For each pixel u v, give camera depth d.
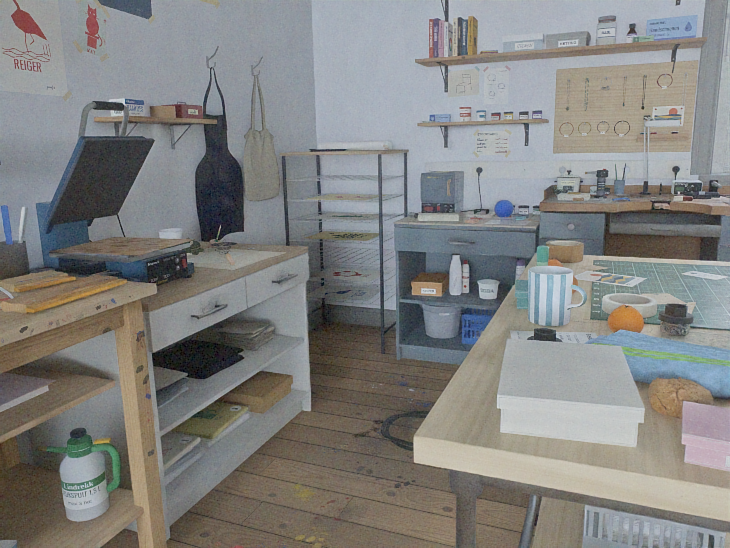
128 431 1.653
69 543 1.544
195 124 2.589
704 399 0.726
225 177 2.997
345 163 3.893
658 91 3.123
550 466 0.649
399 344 3.377
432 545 1.831
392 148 3.752
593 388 0.706
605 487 0.630
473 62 3.406
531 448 0.670
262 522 1.962
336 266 3.970
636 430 0.663
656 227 2.569
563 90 3.295
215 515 2.004
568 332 1.062
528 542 1.530
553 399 0.679
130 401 1.627
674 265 1.587
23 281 1.565
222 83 2.957
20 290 1.526
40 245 2.058
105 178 1.936
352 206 3.936
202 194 2.831
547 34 3.113
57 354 1.898
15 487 1.806
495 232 3.022
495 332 1.077
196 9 2.743
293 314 2.695
